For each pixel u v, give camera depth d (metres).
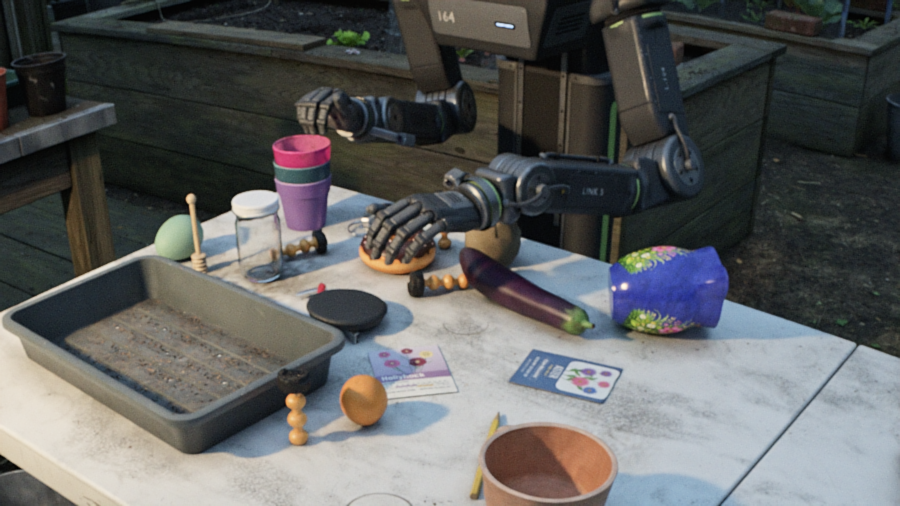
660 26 1.336
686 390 1.072
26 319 1.231
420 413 1.068
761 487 0.927
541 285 1.295
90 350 1.228
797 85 3.832
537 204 1.222
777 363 1.106
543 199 1.224
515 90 1.723
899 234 3.197
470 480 0.968
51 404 1.139
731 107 2.764
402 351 1.173
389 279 1.336
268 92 3.142
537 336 1.186
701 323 1.135
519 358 1.147
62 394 1.156
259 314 1.191
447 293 1.292
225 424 1.039
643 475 0.955
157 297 1.334
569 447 0.908
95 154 2.010
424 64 1.695
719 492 0.926
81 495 1.039
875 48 3.546
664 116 1.339
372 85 2.838
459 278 1.290
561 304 1.165
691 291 1.104
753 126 2.934
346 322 1.187
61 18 5.368
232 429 1.051
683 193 1.343
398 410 1.076
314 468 1.002
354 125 1.447
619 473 0.961
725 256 3.076
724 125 2.770
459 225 1.171
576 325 1.150
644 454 0.982
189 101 3.428
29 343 1.160
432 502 0.945
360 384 1.025
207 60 3.265
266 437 1.052
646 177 1.318
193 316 1.285
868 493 0.907
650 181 1.327
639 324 1.145
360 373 1.143
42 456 1.065
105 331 1.265
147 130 3.663
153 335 1.246
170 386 1.143
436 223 1.154
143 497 0.984
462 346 1.178
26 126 1.879
